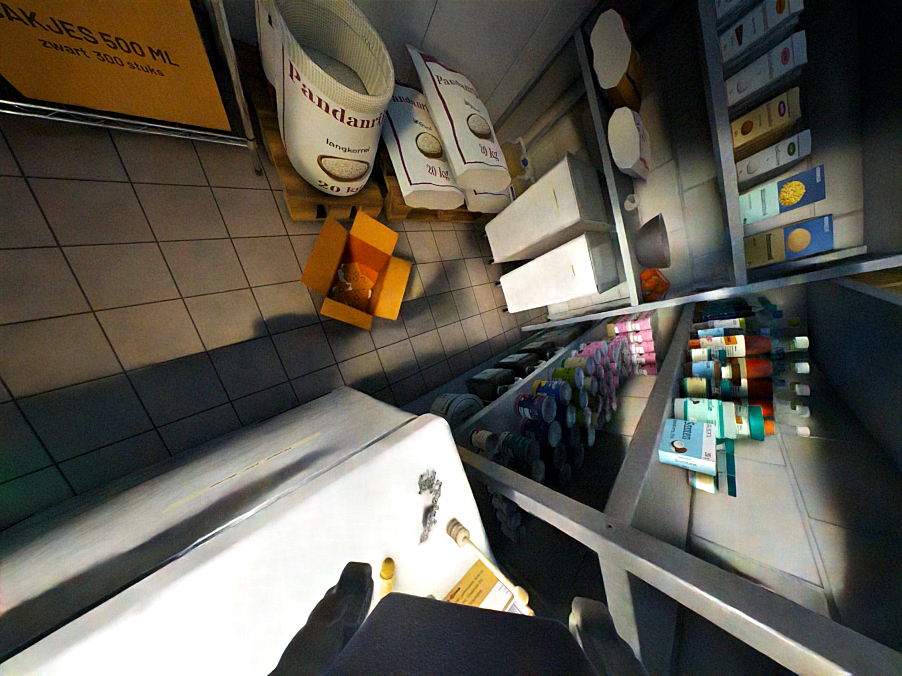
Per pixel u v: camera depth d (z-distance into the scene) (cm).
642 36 102.1
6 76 40.0
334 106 54.1
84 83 44.8
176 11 40.5
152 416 62.3
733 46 66.5
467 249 146.7
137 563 16.9
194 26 43.1
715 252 112.6
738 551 47.4
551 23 96.4
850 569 39.0
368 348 104.0
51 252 52.8
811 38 74.5
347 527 18.9
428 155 95.1
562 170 97.4
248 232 78.7
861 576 37.8
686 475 55.2
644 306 108.9
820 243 66.8
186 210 68.8
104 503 36.6
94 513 33.0
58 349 52.9
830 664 12.3
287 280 85.7
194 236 69.8
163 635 12.2
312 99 53.0
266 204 82.3
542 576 56.5
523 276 134.5
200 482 31.5
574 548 60.3
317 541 17.4
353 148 66.2
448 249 136.8
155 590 13.0
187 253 68.6
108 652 11.0
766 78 64.3
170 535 19.6
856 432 61.4
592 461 88.3
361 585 9.3
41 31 36.9
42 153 52.4
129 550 19.2
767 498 54.7
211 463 39.9
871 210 73.3
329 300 76.6
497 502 61.5
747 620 15.0
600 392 95.0
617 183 104.2
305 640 6.3
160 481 39.0
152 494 33.1
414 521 22.8
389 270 90.6
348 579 9.4
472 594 23.8
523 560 61.8
